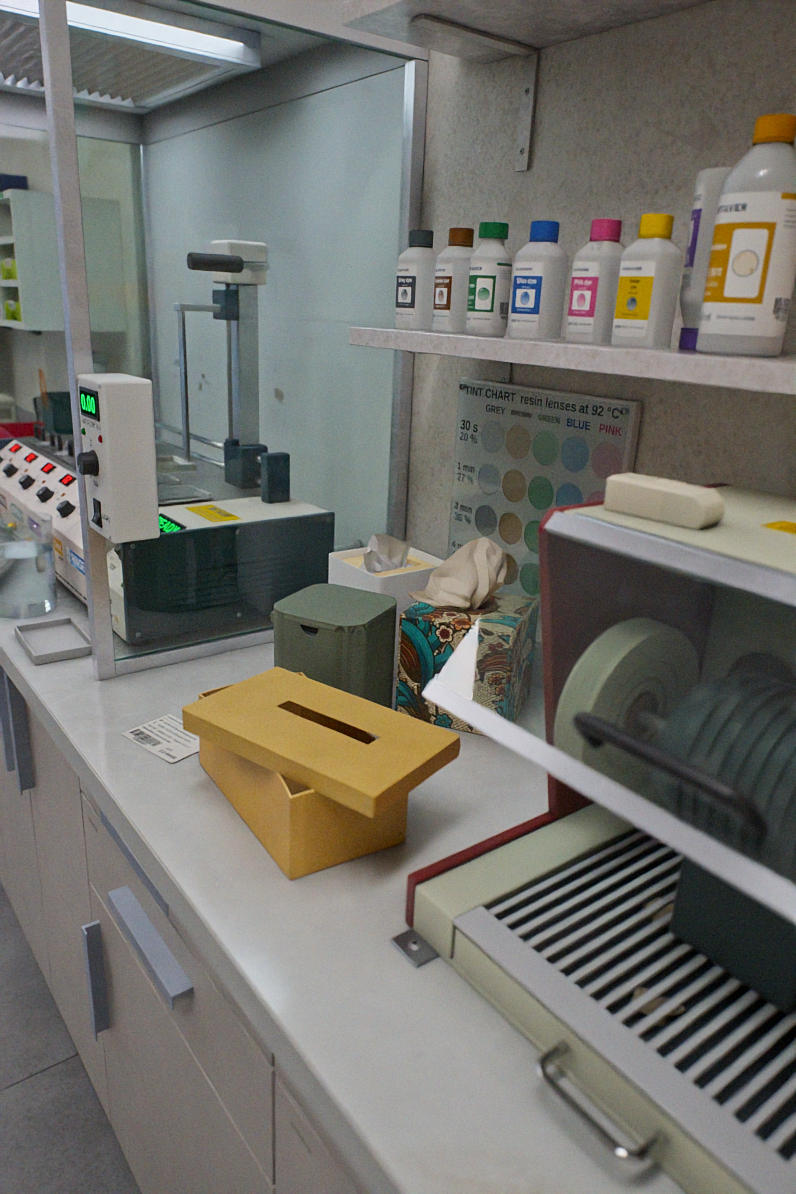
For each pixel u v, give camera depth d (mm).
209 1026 875
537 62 1010
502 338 894
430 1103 553
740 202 695
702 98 857
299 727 805
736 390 880
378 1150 521
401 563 1226
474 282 934
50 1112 1502
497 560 1062
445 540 1307
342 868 779
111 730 1005
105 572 1092
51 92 901
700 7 843
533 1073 578
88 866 1198
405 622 1026
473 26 937
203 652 1218
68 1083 1558
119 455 966
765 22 796
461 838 831
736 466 894
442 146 1170
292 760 748
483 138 1106
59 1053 1618
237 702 848
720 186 761
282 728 801
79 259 965
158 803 865
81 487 1048
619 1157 497
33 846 1521
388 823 803
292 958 670
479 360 1181
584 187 991
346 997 635
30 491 1601
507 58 1052
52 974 1582
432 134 1182
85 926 1188
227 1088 862
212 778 911
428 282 1040
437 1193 497
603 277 825
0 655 1242
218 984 831
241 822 840
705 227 775
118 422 954
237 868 772
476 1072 577
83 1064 1598
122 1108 1282
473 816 868
